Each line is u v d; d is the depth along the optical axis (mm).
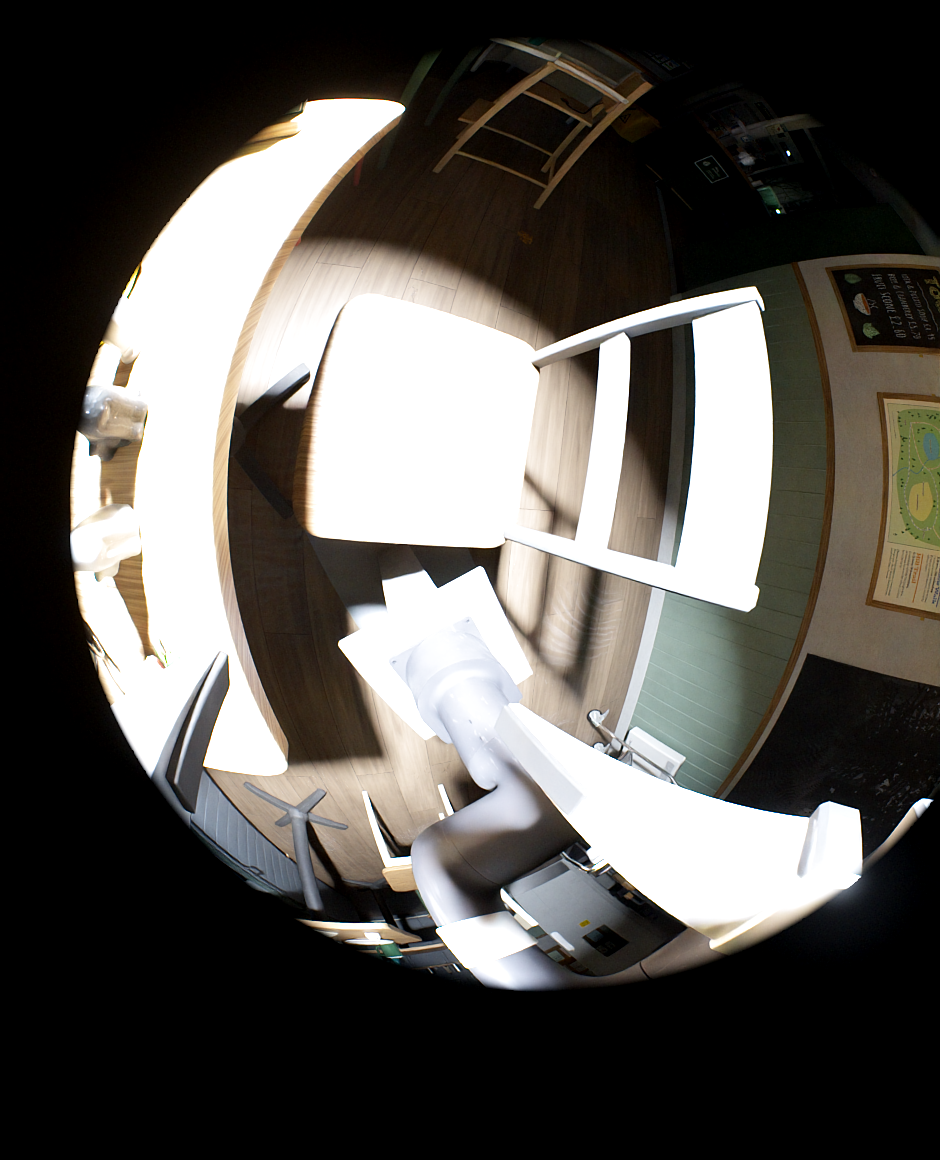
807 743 697
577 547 395
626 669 1632
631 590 1527
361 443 372
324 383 321
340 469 358
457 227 732
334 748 672
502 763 174
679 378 1535
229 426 100
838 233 509
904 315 358
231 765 65
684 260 1529
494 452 504
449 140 523
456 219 718
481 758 183
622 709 1707
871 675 555
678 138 811
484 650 327
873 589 644
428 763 915
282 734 119
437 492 453
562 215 979
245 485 518
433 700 263
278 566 600
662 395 1517
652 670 1571
